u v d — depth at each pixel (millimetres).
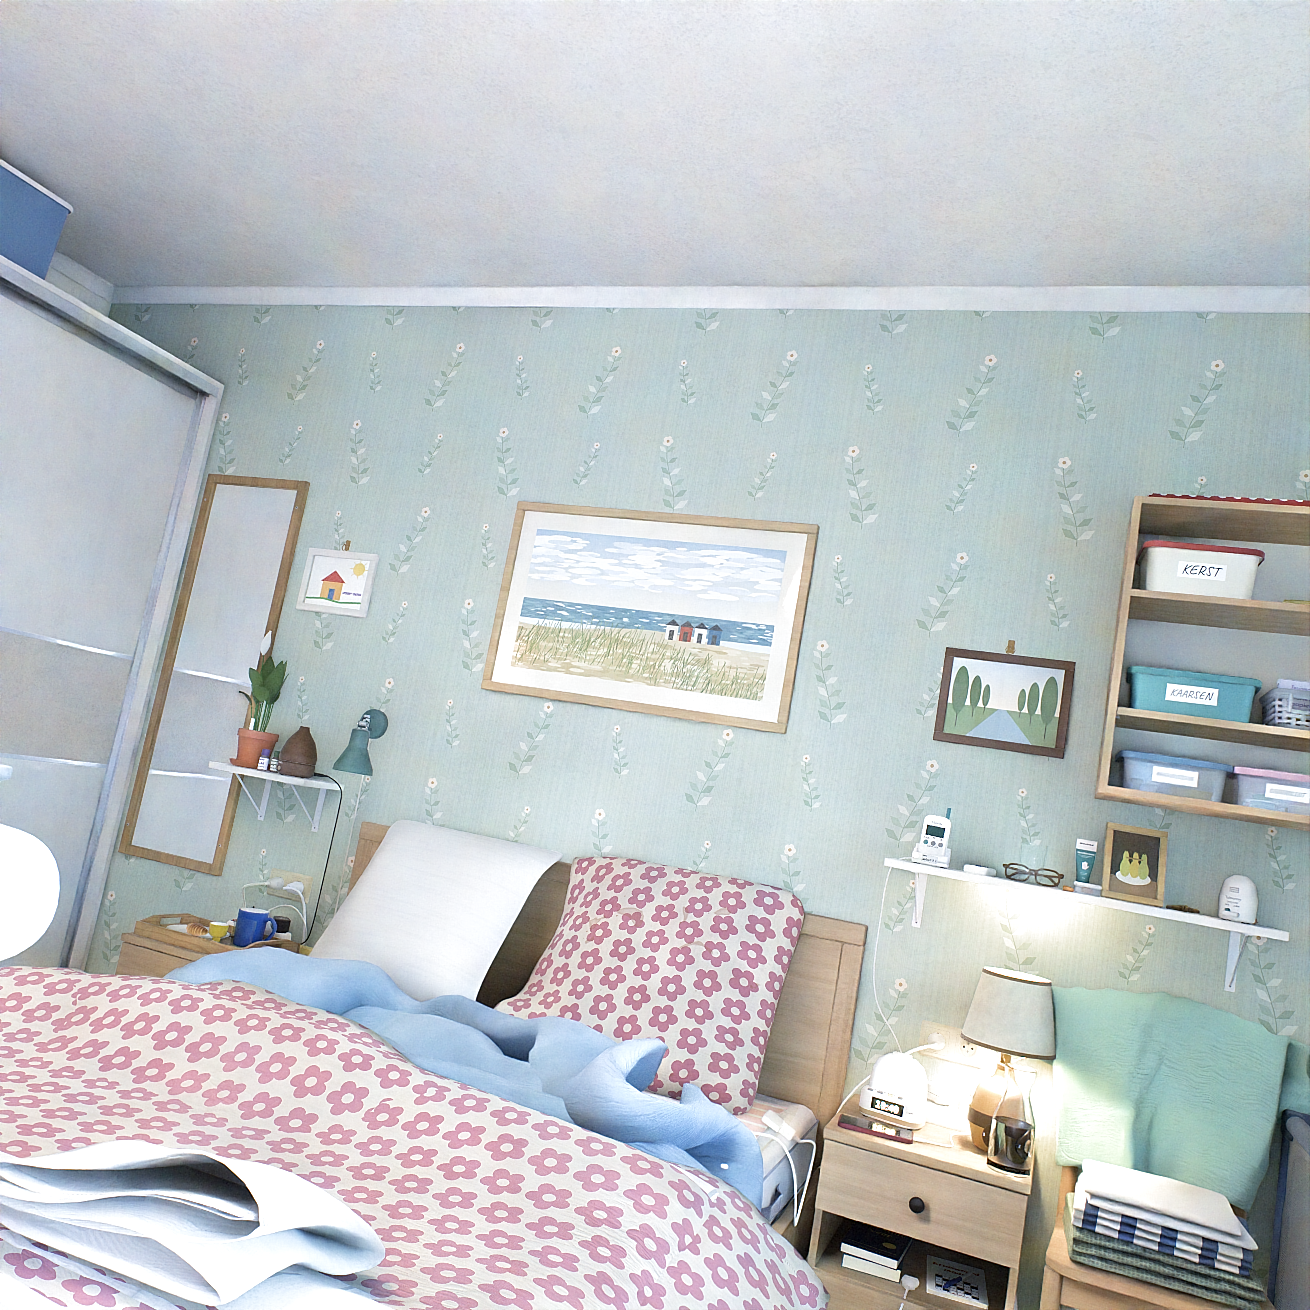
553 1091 1924
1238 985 2402
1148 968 2466
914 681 2755
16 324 3023
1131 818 2534
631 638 3022
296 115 2618
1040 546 2714
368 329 3537
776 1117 2354
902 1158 2203
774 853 2793
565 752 3036
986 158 2317
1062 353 2783
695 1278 1428
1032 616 2689
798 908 2648
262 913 3014
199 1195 1012
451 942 2665
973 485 2796
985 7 1905
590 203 2777
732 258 2926
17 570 3114
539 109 2424
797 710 2841
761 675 2880
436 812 3135
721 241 2848
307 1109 1675
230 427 3654
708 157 2490
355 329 3555
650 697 2972
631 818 2937
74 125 2846
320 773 3288
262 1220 975
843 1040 2612
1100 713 2597
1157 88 2025
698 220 2766
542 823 3020
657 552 3043
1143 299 2723
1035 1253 2437
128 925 3420
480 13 2149
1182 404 2664
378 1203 1431
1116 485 2680
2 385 3006
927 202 2513
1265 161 2171
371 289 3515
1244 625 2481
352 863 3195
